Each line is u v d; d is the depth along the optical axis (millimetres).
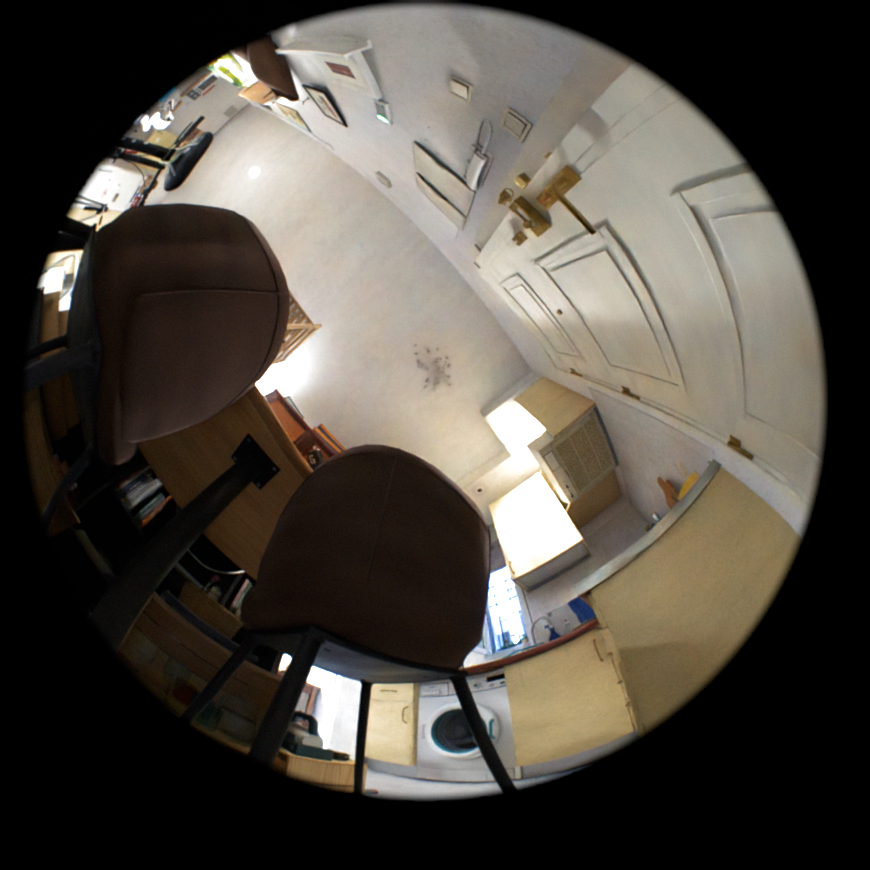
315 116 856
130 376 145
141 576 111
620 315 536
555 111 187
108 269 77
